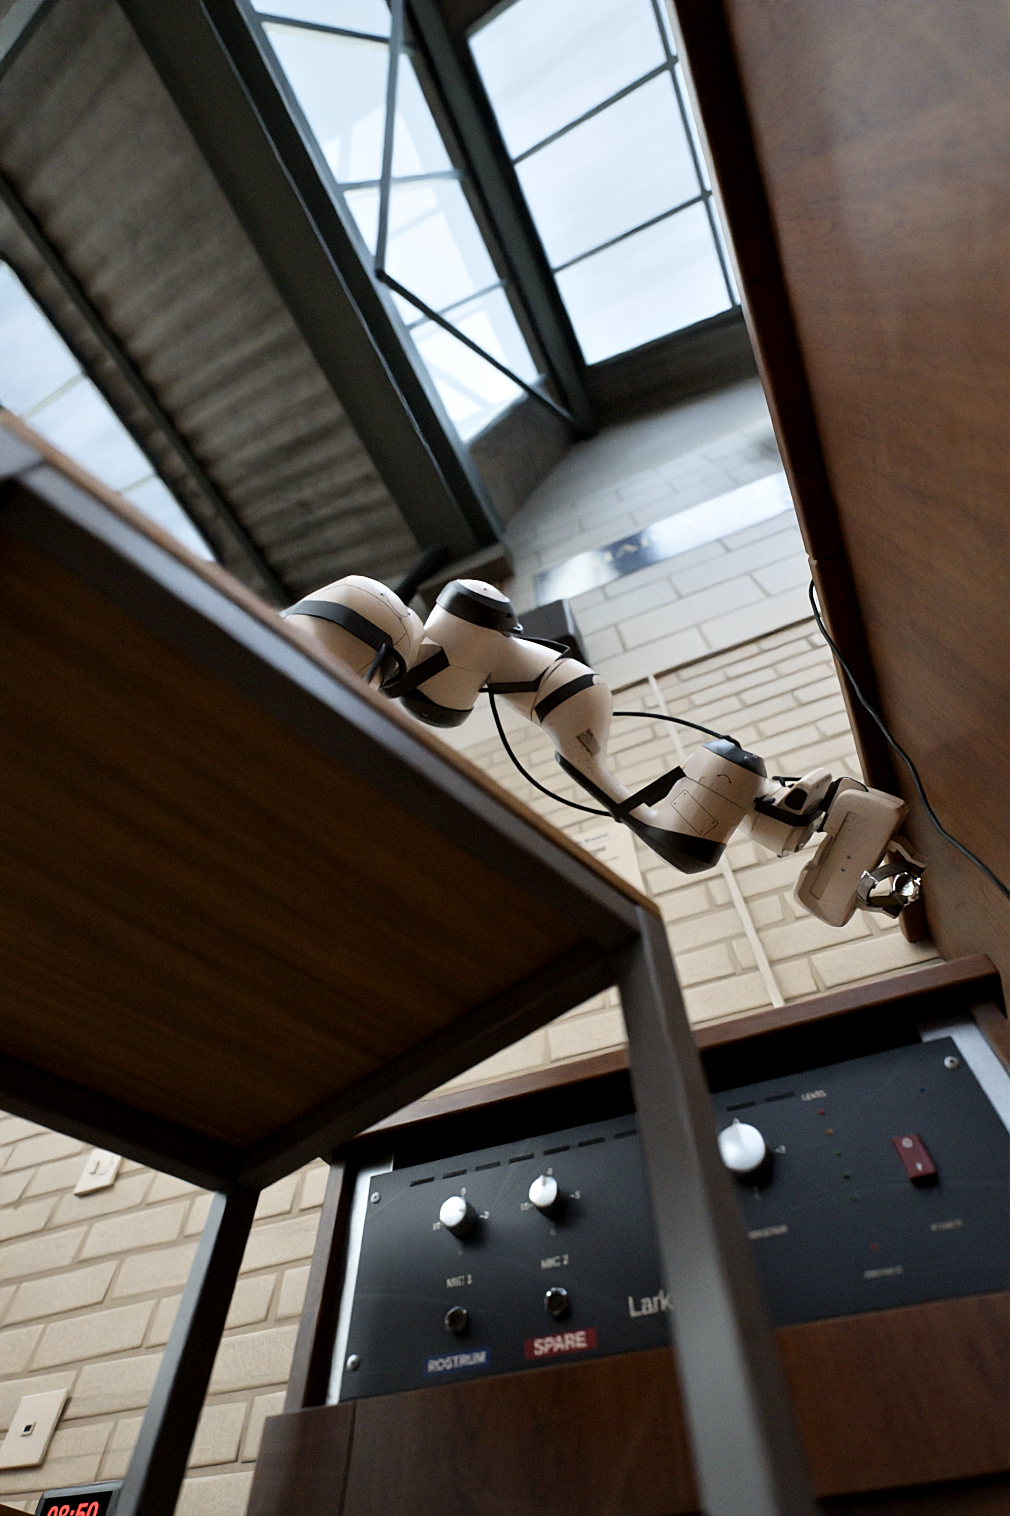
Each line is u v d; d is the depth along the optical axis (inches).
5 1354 47.06
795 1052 22.75
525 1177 22.89
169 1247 48.48
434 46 154.65
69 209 136.40
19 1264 52.42
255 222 116.54
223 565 187.86
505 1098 24.13
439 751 14.60
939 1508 13.66
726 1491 8.85
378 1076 20.01
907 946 44.08
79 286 147.44
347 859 16.06
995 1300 15.43
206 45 98.89
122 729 14.18
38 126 128.02
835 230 19.95
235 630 12.21
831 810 36.11
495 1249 21.52
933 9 13.13
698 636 85.57
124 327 150.48
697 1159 11.88
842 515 28.73
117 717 14.03
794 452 28.31
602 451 180.19
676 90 149.37
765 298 25.48
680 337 182.06
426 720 40.02
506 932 17.36
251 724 14.14
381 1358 20.43
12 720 14.04
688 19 21.59
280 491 163.22
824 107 18.03
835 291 21.42
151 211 131.19
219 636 12.08
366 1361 20.53
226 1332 42.33
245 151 105.01
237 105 102.27
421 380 129.88
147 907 16.82
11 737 14.25
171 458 169.00
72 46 117.93
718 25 21.67
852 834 35.60
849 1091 21.01
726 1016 45.44
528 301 185.94
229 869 16.19
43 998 18.57
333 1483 17.60
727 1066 23.11
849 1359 15.62
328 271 113.03
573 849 16.19
